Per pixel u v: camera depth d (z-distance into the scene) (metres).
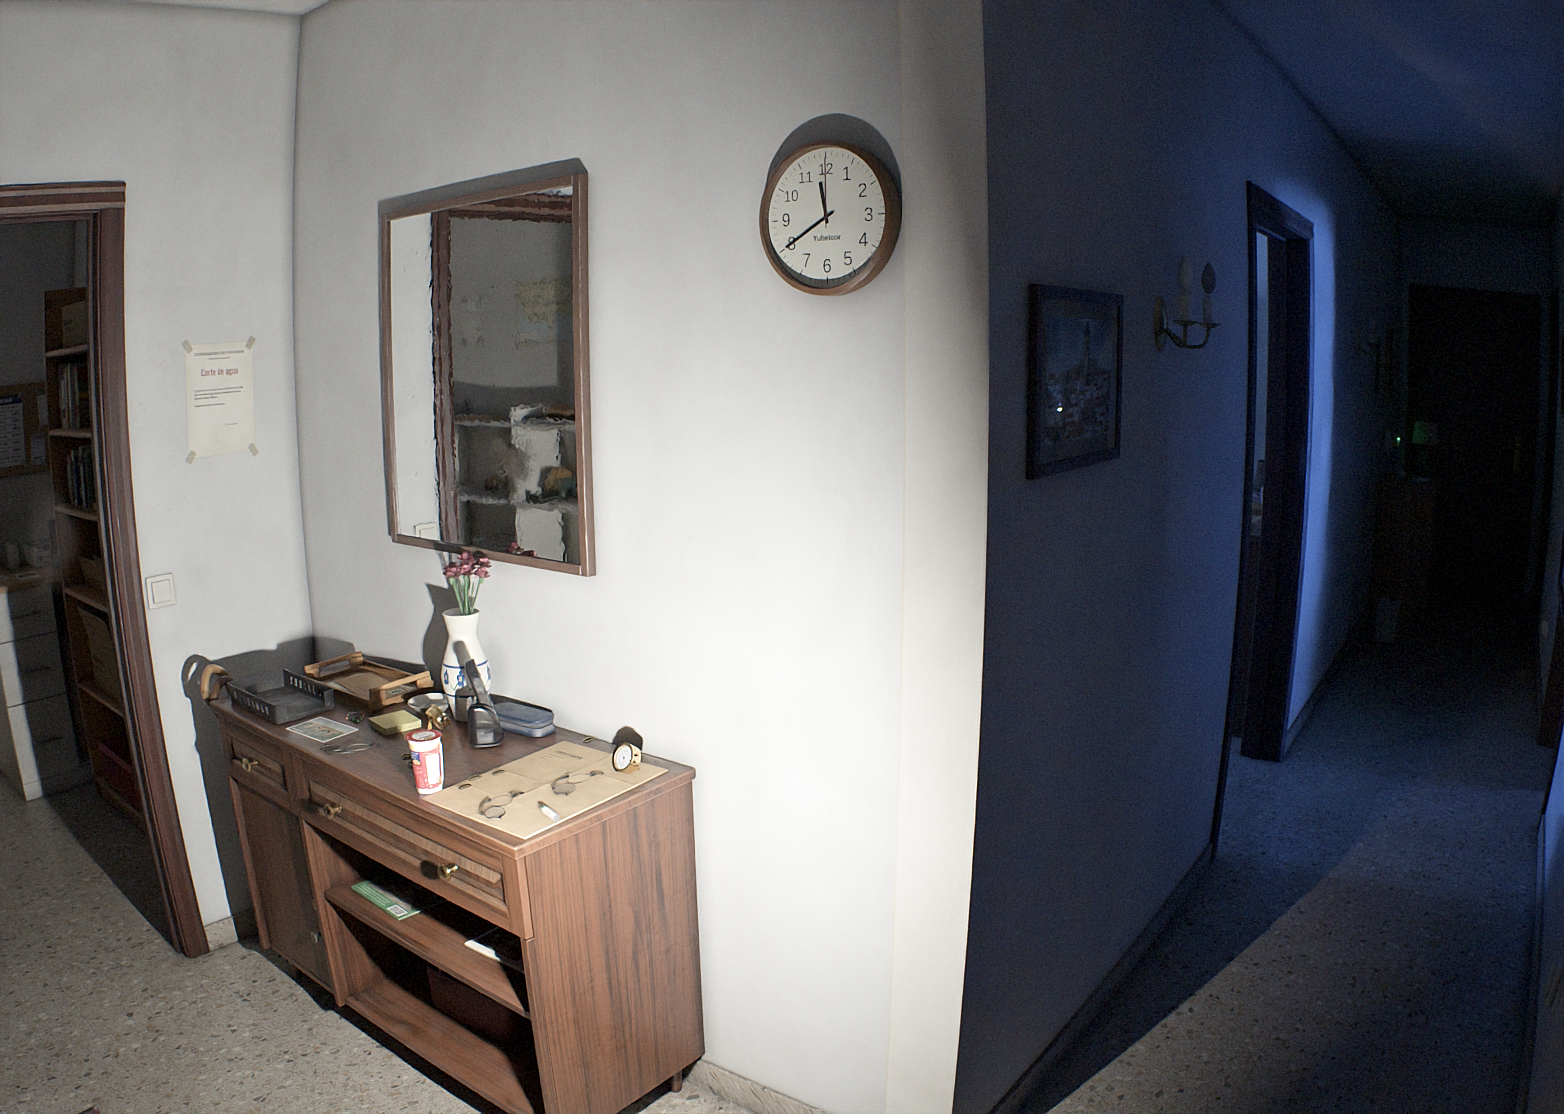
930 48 1.643
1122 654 2.354
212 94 2.523
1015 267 1.737
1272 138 3.229
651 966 2.171
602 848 2.024
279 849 2.504
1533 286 6.124
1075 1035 2.481
